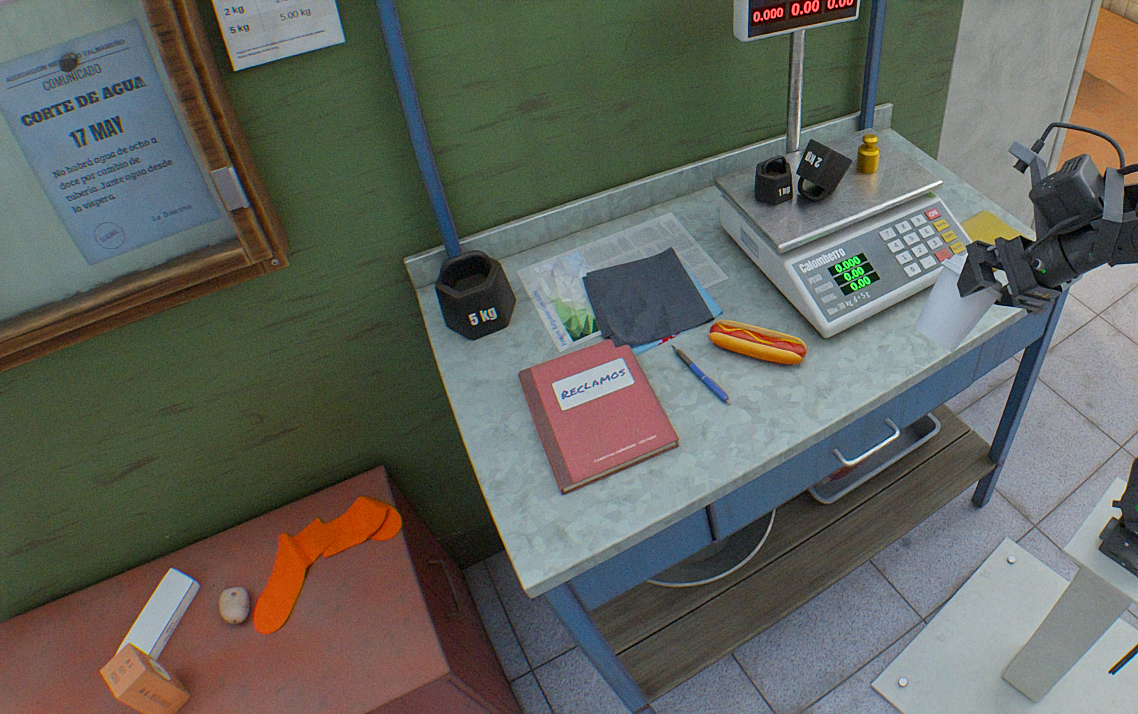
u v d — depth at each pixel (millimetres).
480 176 972
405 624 815
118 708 518
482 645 1080
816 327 1017
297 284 813
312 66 715
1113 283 2577
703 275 1104
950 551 1613
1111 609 1001
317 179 780
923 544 1620
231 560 781
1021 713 1282
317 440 928
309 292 832
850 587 1496
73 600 596
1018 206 2321
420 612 839
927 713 1262
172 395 705
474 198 980
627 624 1140
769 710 1225
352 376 939
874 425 1026
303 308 833
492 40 888
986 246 762
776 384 950
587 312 992
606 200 1147
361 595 826
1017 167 829
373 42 763
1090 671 1376
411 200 902
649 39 1075
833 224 1082
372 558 881
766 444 865
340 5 710
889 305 1085
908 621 1446
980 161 2016
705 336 999
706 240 1176
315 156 766
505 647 1198
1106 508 1024
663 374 927
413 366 1022
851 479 1511
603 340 955
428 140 883
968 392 2056
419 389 1049
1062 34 1975
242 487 842
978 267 735
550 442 782
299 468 918
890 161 1253
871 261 1099
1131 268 2668
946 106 1773
